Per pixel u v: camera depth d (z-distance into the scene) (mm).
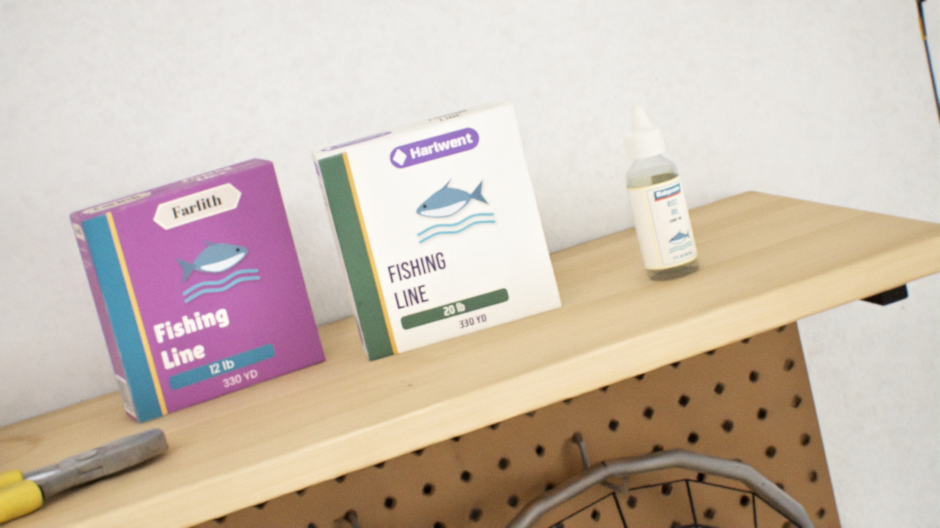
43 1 1154
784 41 1309
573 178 1272
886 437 1367
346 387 1057
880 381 1361
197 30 1184
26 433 1133
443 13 1232
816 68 1319
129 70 1174
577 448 1261
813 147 1325
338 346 1155
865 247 1077
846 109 1329
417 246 1092
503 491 1248
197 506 948
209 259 1095
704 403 1286
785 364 1308
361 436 971
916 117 1347
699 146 1298
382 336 1097
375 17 1218
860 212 1162
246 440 1001
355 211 1084
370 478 1219
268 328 1112
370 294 1092
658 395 1275
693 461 1242
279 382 1104
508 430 1244
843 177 1334
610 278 1154
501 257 1102
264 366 1113
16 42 1151
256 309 1108
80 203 1173
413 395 1007
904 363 1365
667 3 1280
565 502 1262
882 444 1367
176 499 945
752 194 1288
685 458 1240
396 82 1227
